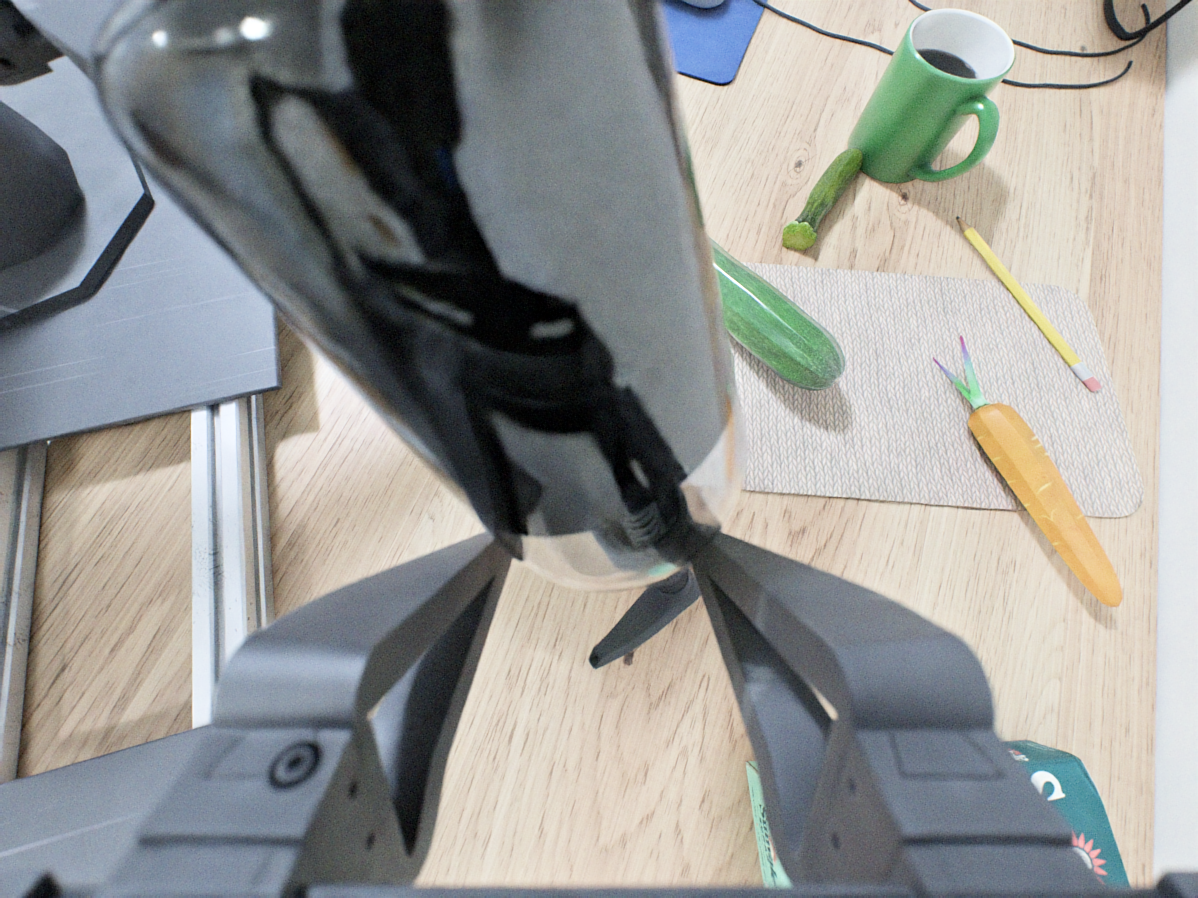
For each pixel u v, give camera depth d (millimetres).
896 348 380
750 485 342
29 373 321
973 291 399
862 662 66
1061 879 51
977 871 51
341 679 66
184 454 343
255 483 325
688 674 305
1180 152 447
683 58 479
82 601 310
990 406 339
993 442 336
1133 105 478
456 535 329
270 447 346
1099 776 292
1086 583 307
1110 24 511
